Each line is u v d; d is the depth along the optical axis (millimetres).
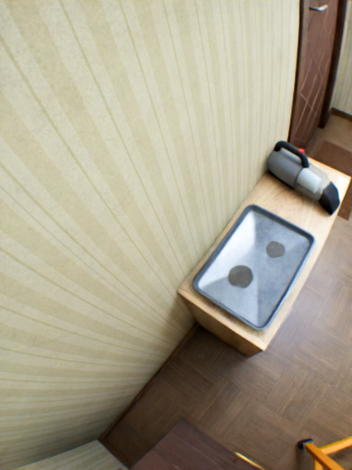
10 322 293
